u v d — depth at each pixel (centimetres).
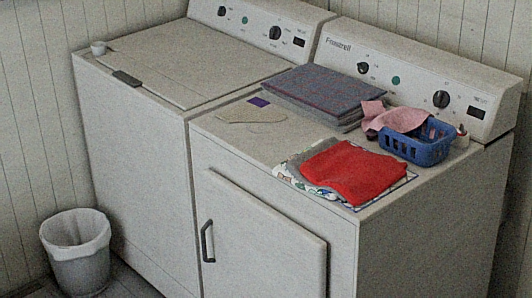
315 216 189.2
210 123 219.2
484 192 215.3
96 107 267.8
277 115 221.9
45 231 282.2
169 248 264.2
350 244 182.2
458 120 210.0
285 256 200.4
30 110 267.6
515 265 244.3
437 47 236.0
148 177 256.0
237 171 210.1
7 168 270.3
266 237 204.4
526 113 219.6
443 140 191.9
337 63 240.8
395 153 200.3
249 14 269.3
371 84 231.4
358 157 193.5
